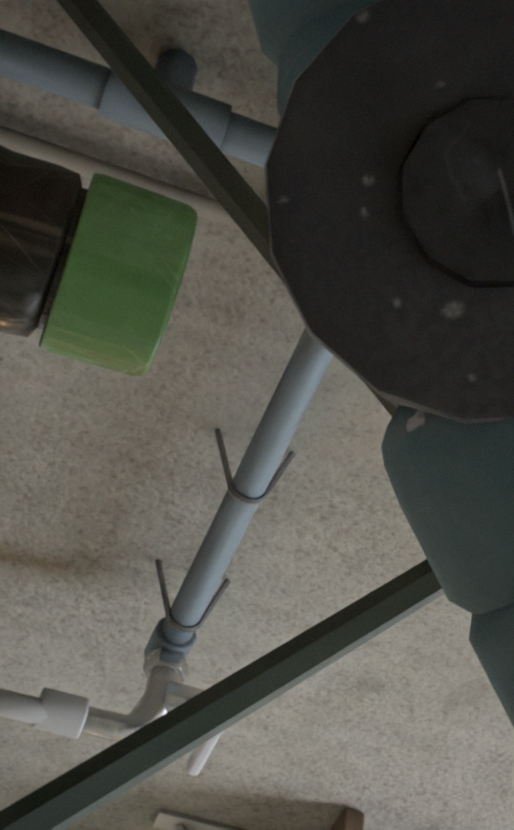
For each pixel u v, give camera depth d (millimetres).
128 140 881
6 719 1259
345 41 61
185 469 1058
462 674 1201
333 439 1035
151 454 1050
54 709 1042
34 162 271
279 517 1088
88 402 1019
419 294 60
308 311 61
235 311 963
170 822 1345
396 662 1194
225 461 1014
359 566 1120
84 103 810
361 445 1038
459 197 60
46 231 262
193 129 570
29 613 1167
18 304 264
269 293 953
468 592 64
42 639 1188
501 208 60
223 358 989
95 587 1144
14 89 860
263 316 965
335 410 1017
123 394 1013
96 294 264
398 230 60
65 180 268
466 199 60
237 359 990
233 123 819
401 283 60
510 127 60
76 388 1011
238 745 1273
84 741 1276
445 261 60
